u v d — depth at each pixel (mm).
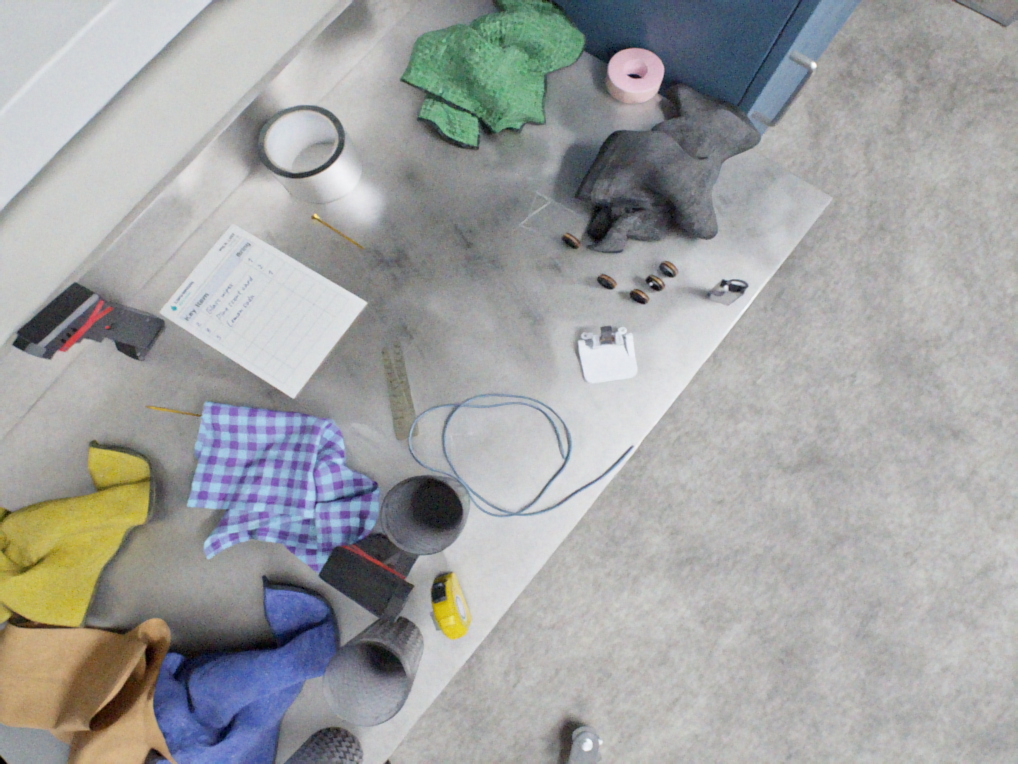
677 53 646
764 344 1539
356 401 625
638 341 631
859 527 1452
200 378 633
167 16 206
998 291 1553
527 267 648
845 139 1639
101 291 606
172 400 629
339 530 586
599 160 608
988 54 1680
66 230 541
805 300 1558
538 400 622
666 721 1381
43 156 203
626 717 1385
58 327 513
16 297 542
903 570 1432
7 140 189
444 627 523
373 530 601
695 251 648
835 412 1504
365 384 628
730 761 1363
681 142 598
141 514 572
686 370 625
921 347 1530
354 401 625
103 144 514
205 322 640
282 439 611
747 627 1416
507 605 586
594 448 612
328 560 485
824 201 656
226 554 599
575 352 630
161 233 623
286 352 632
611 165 596
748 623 1417
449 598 534
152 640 562
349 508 576
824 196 657
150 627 564
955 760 1351
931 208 1598
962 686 1381
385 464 613
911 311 1547
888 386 1513
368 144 679
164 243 636
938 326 1539
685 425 1506
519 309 640
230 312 641
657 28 631
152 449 620
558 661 1410
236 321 639
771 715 1379
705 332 631
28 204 492
